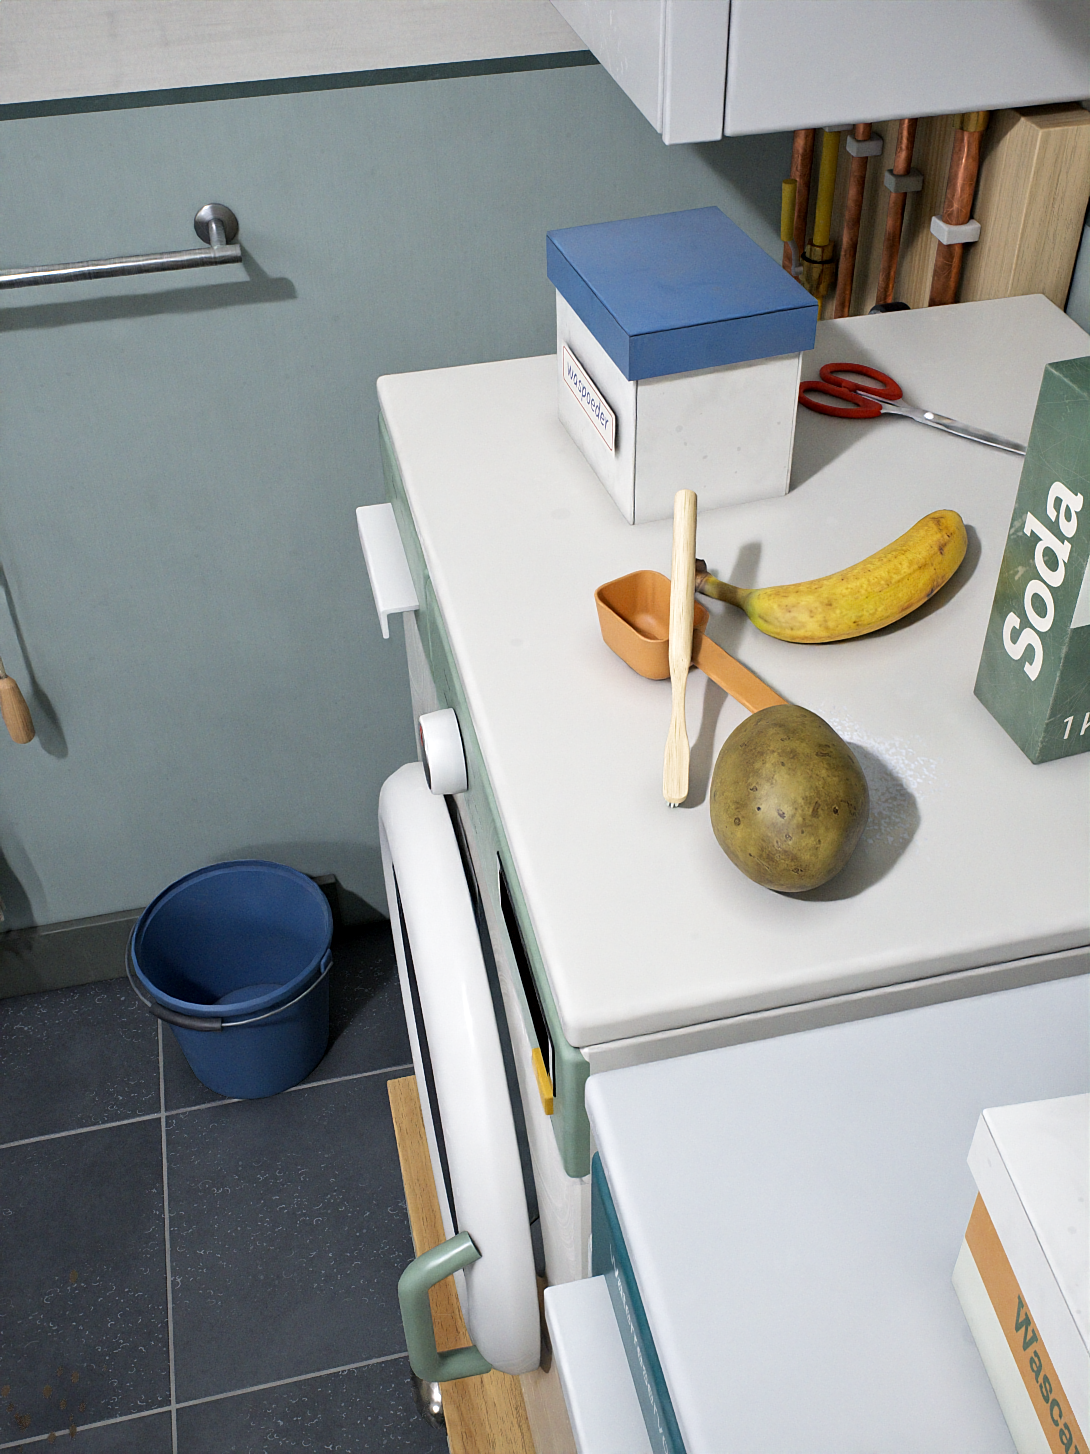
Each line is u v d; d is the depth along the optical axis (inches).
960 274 49.22
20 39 53.24
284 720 76.01
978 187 47.11
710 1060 23.74
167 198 57.97
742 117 41.42
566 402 38.41
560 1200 30.24
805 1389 19.70
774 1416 19.44
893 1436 19.21
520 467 37.67
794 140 58.62
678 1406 19.78
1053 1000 24.50
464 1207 35.46
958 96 42.45
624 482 35.17
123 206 57.79
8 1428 65.26
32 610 68.51
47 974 82.97
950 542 32.70
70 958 82.57
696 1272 20.99
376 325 63.31
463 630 32.52
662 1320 20.51
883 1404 19.52
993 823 27.65
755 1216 21.63
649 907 26.25
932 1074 23.44
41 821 76.70
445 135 58.81
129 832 78.53
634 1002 24.67
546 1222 33.75
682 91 40.58
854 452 37.88
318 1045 78.54
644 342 32.26
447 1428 52.49
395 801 40.37
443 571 34.25
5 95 54.31
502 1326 36.80
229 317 61.62
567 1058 25.12
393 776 42.64
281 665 73.73
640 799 28.34
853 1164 22.25
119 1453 64.34
